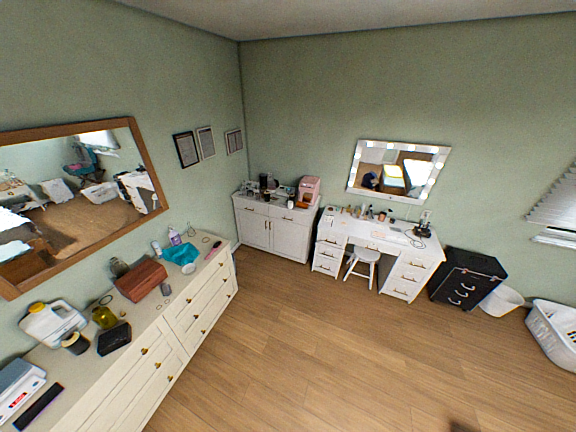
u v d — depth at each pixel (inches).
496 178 65.64
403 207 83.08
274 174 100.95
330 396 59.60
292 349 70.21
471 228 76.66
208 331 70.89
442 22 52.73
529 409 57.36
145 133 51.92
